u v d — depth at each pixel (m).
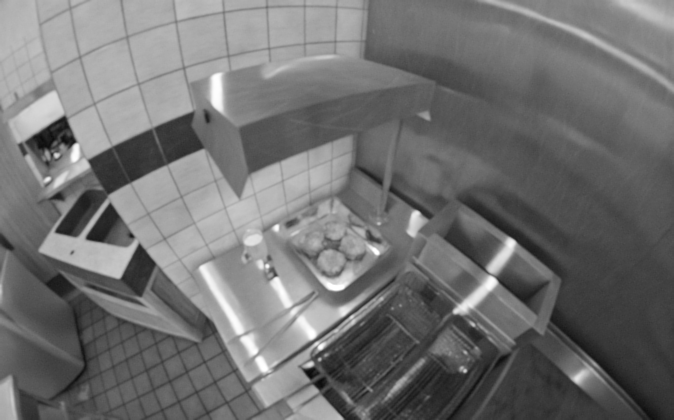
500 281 0.593
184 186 0.575
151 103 0.402
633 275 0.285
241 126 0.223
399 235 0.877
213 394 1.081
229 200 0.708
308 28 0.537
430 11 0.465
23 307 0.576
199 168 0.580
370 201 0.988
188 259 0.712
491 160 0.548
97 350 1.059
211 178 0.623
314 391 0.500
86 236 0.825
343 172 1.010
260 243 0.732
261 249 0.749
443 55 0.512
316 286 0.720
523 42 0.343
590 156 0.330
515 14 0.320
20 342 0.437
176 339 1.293
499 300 0.437
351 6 0.561
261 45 0.494
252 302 0.667
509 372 0.492
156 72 0.371
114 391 0.897
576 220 0.404
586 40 0.230
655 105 0.160
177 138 0.493
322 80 0.344
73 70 0.233
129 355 1.121
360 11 0.589
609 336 0.352
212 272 0.728
